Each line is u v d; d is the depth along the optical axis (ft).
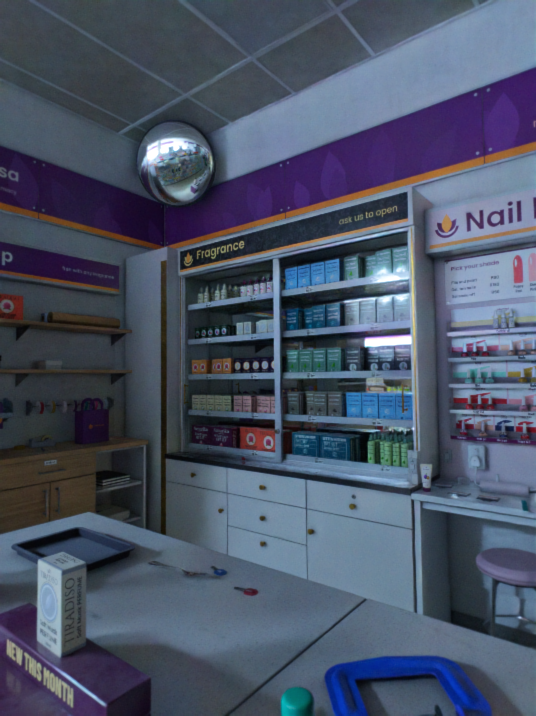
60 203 10.919
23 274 9.854
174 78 10.046
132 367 11.876
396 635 2.424
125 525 4.303
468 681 1.974
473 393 7.970
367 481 7.745
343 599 2.823
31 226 10.434
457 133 8.332
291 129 10.717
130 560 3.470
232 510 9.524
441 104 8.526
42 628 1.975
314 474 8.351
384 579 7.458
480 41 8.199
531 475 7.397
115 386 11.955
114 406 11.909
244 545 9.296
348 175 9.681
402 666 2.101
